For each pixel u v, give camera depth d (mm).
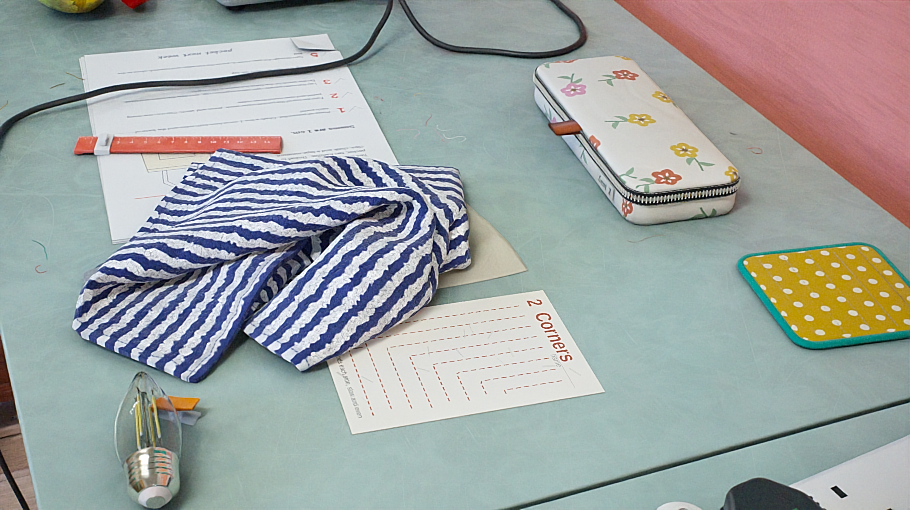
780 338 809
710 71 1197
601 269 867
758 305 838
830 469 661
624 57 1071
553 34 1183
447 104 1060
